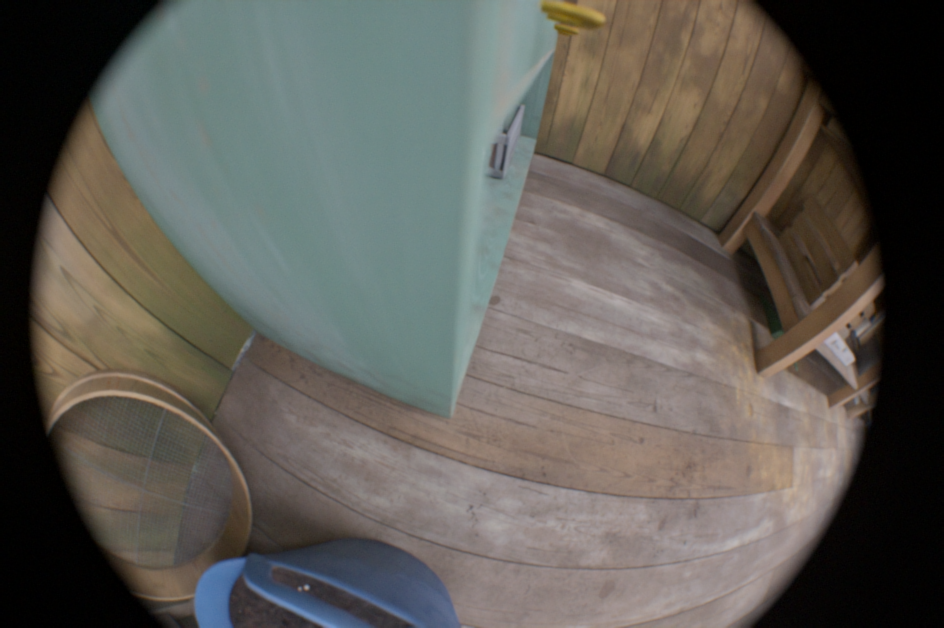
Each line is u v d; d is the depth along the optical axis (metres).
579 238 0.628
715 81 0.331
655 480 0.342
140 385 0.158
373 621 0.150
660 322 0.512
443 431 0.397
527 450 0.384
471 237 0.088
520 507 0.337
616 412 0.413
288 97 0.051
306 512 0.310
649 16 0.288
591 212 0.690
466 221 0.076
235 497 0.279
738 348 0.479
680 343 0.485
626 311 0.523
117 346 0.155
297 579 0.164
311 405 0.403
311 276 0.142
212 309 0.340
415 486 0.351
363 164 0.068
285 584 0.155
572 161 0.831
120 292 0.155
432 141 0.057
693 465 0.345
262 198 0.094
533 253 0.590
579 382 0.442
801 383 0.399
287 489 0.325
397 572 0.197
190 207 0.122
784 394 0.392
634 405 0.418
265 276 0.172
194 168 0.085
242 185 0.089
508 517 0.329
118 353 0.157
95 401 0.105
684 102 0.455
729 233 0.650
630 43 0.395
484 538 0.311
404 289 0.120
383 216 0.084
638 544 0.282
